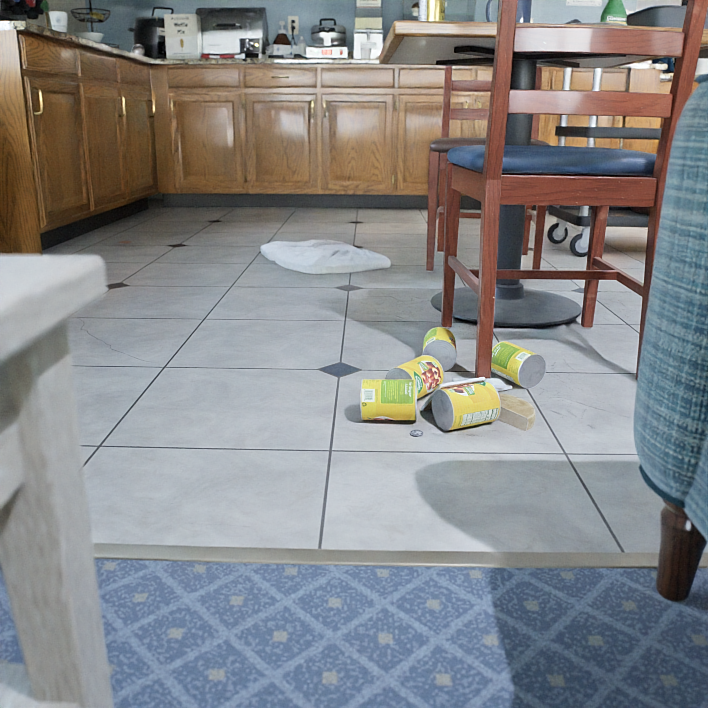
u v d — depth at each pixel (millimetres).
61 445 418
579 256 2872
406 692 658
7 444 381
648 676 675
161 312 1984
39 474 404
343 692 658
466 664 694
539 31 1225
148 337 1752
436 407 1248
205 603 781
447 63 1975
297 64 4096
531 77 1816
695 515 668
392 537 912
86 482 1042
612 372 1527
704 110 605
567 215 2904
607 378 1490
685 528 742
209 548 879
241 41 4206
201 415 1288
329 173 4284
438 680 673
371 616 763
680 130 643
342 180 4299
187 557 860
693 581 820
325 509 977
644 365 720
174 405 1332
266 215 4081
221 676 675
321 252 2645
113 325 1854
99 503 985
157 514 959
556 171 1391
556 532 923
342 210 4336
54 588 432
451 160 1673
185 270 2550
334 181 4300
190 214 4116
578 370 1538
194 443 1175
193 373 1503
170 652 706
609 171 1391
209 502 992
